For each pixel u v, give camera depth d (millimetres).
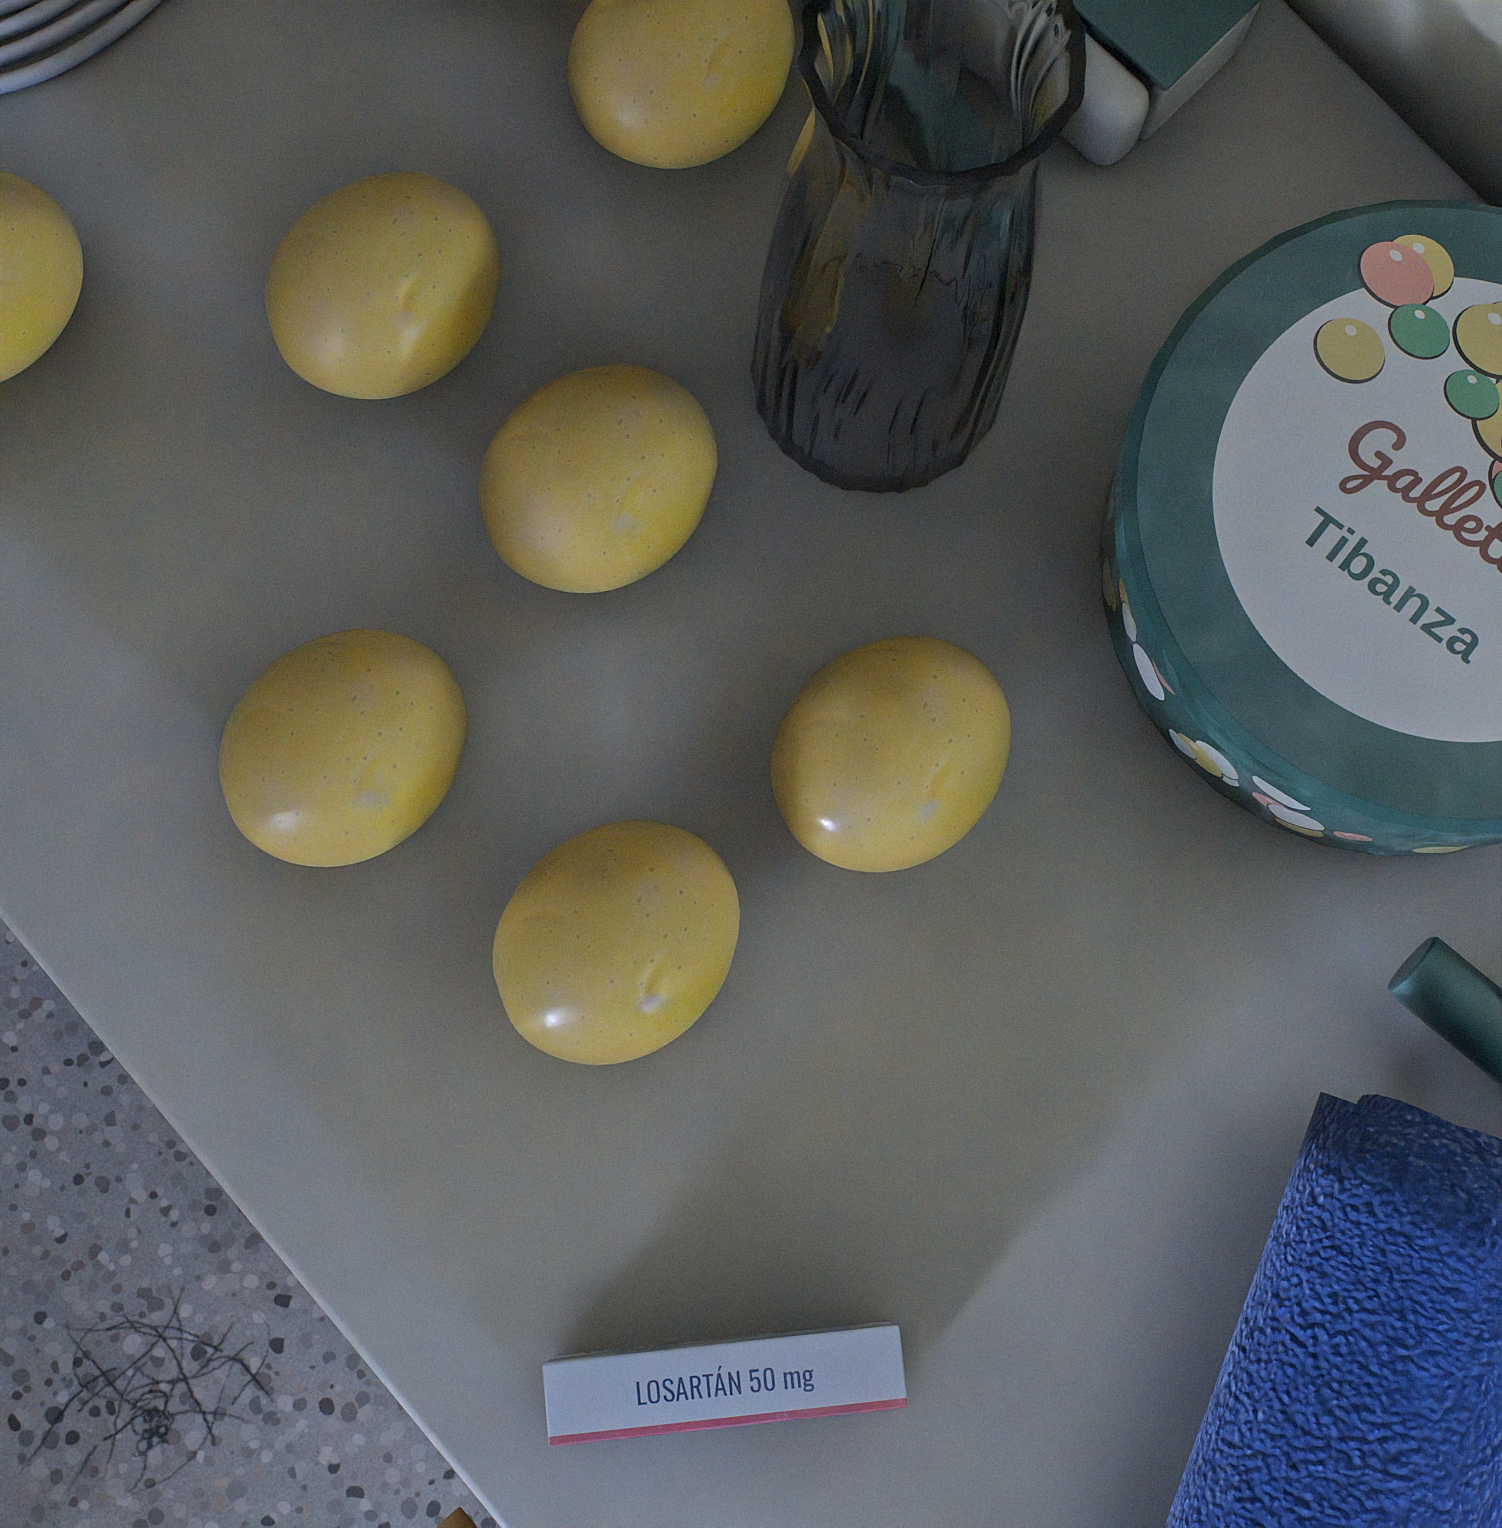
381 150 736
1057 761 699
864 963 685
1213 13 714
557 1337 660
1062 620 708
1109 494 704
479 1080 675
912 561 711
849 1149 673
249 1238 1501
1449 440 653
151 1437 1473
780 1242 667
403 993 679
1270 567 644
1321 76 749
